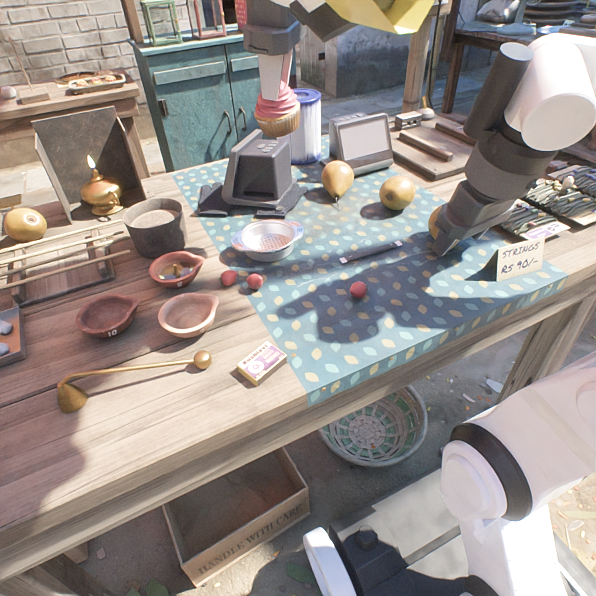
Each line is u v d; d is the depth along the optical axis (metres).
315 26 0.249
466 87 4.048
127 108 1.828
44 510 0.393
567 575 0.728
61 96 1.748
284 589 1.015
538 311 0.666
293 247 0.688
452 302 0.575
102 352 0.540
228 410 0.463
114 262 0.694
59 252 0.712
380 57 3.991
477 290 0.591
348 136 0.842
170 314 0.560
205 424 0.451
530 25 2.466
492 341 0.653
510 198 0.517
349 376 0.495
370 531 0.878
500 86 0.434
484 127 0.474
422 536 0.917
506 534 0.641
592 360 0.425
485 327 0.613
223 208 0.798
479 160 0.506
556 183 0.759
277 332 0.550
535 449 0.509
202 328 0.525
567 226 0.674
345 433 1.323
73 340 0.560
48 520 0.403
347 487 1.198
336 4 0.215
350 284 0.617
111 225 0.789
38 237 0.746
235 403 0.470
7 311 0.592
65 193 0.846
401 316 0.560
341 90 4.004
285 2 0.276
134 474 0.421
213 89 2.006
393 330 0.541
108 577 1.058
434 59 2.849
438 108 3.636
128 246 0.729
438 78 4.346
